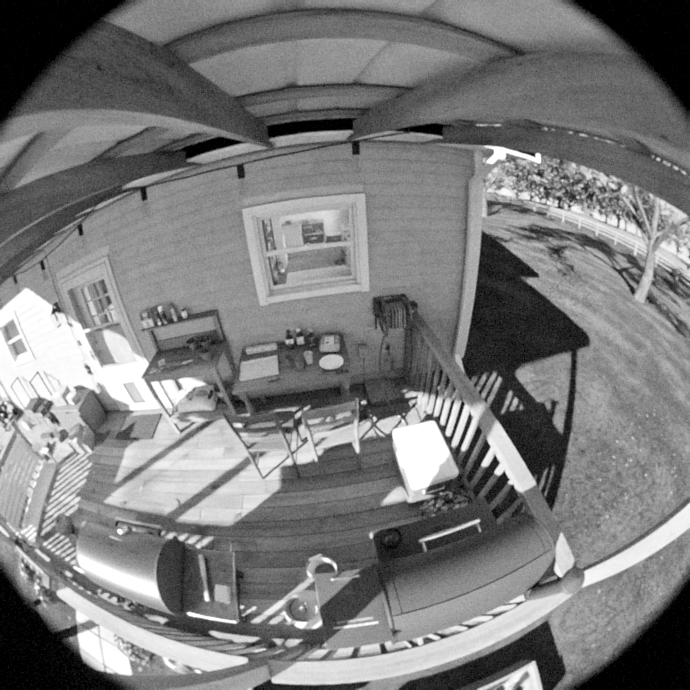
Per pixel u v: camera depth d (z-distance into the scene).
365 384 3.226
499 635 0.472
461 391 1.790
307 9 0.143
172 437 2.622
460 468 2.029
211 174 1.773
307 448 2.547
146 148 0.843
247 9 0.111
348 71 0.482
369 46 0.306
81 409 2.289
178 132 0.810
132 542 0.743
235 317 2.557
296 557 1.620
